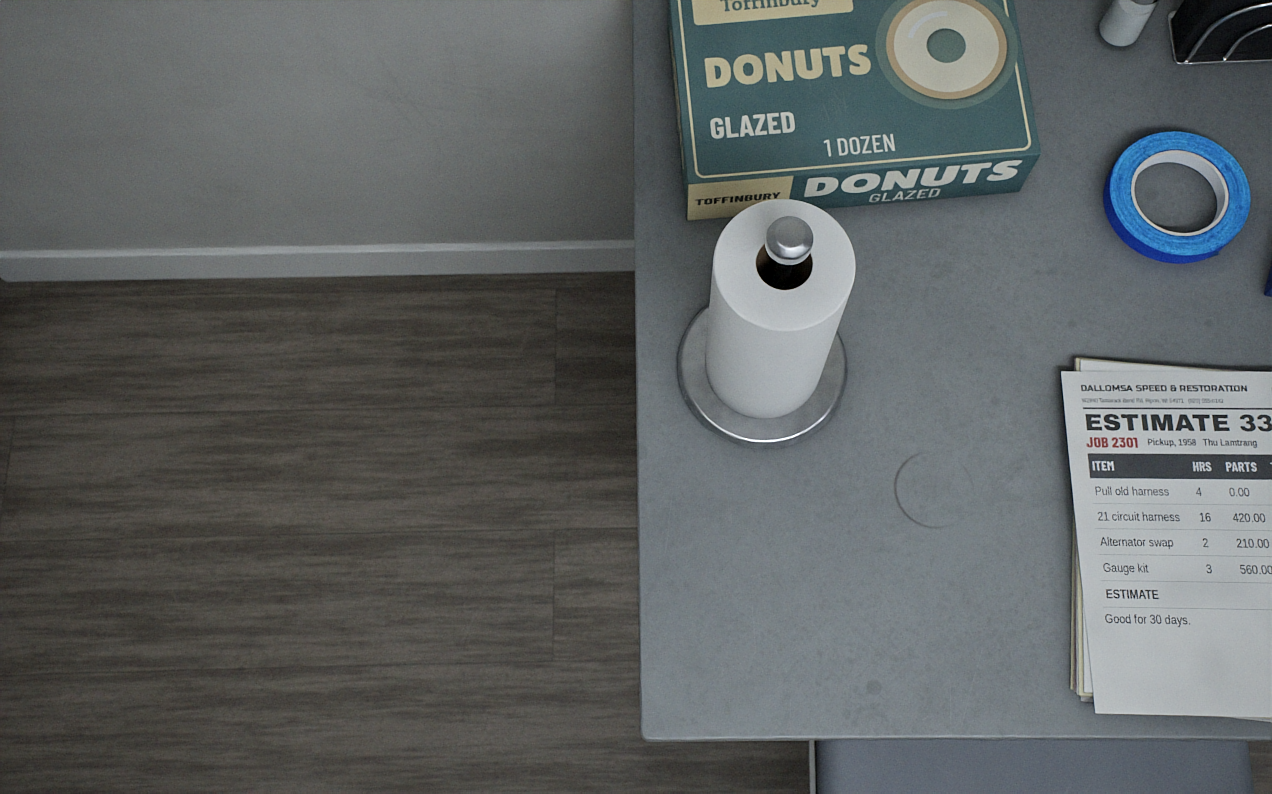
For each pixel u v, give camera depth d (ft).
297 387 6.417
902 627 3.628
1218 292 3.891
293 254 6.311
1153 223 3.958
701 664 3.609
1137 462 3.699
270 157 5.461
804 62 3.862
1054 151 4.033
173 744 5.946
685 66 3.866
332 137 5.303
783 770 5.858
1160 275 3.910
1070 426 3.732
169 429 6.369
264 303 6.547
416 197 5.828
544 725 5.933
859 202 3.967
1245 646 3.551
